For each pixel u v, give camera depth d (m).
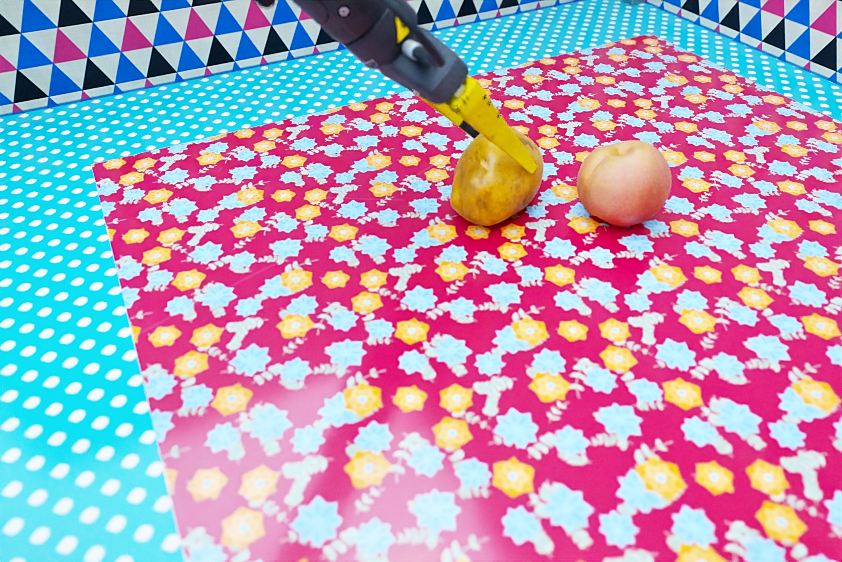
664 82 0.819
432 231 0.588
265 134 0.727
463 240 0.577
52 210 0.619
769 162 0.672
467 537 0.369
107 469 0.406
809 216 0.600
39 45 0.737
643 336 0.486
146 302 0.519
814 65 0.828
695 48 0.902
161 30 0.786
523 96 0.793
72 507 0.387
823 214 0.602
